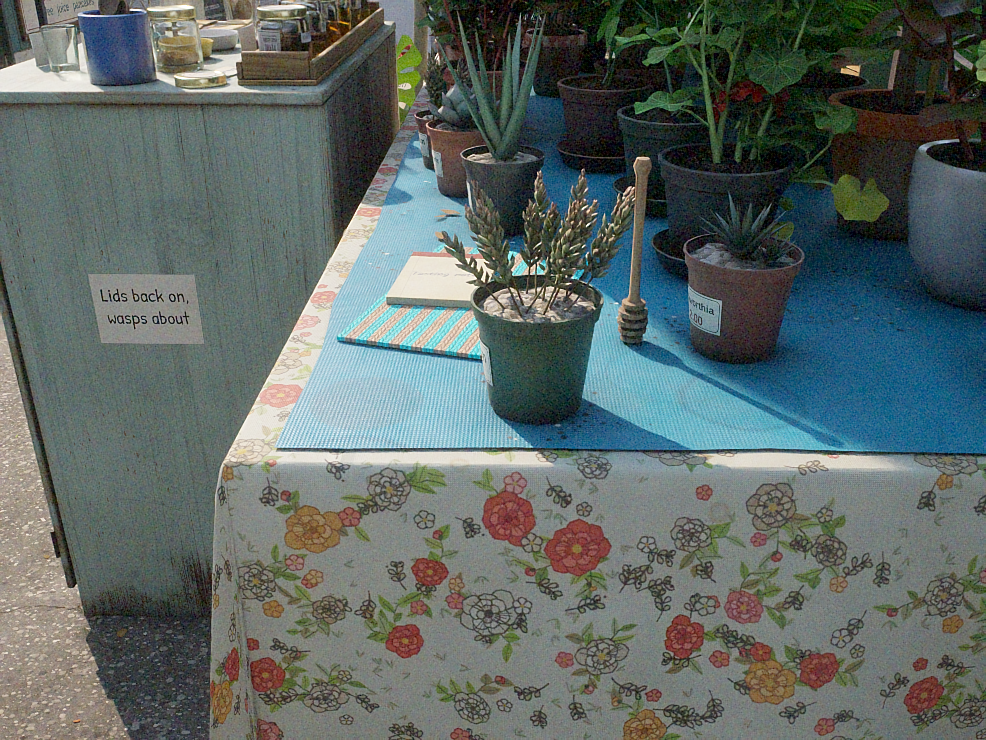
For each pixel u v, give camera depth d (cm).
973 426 66.2
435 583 65.1
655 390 71.1
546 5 130.1
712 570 63.9
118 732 137.9
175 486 148.9
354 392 70.9
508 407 66.3
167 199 129.0
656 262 96.2
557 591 64.4
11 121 124.9
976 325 81.9
